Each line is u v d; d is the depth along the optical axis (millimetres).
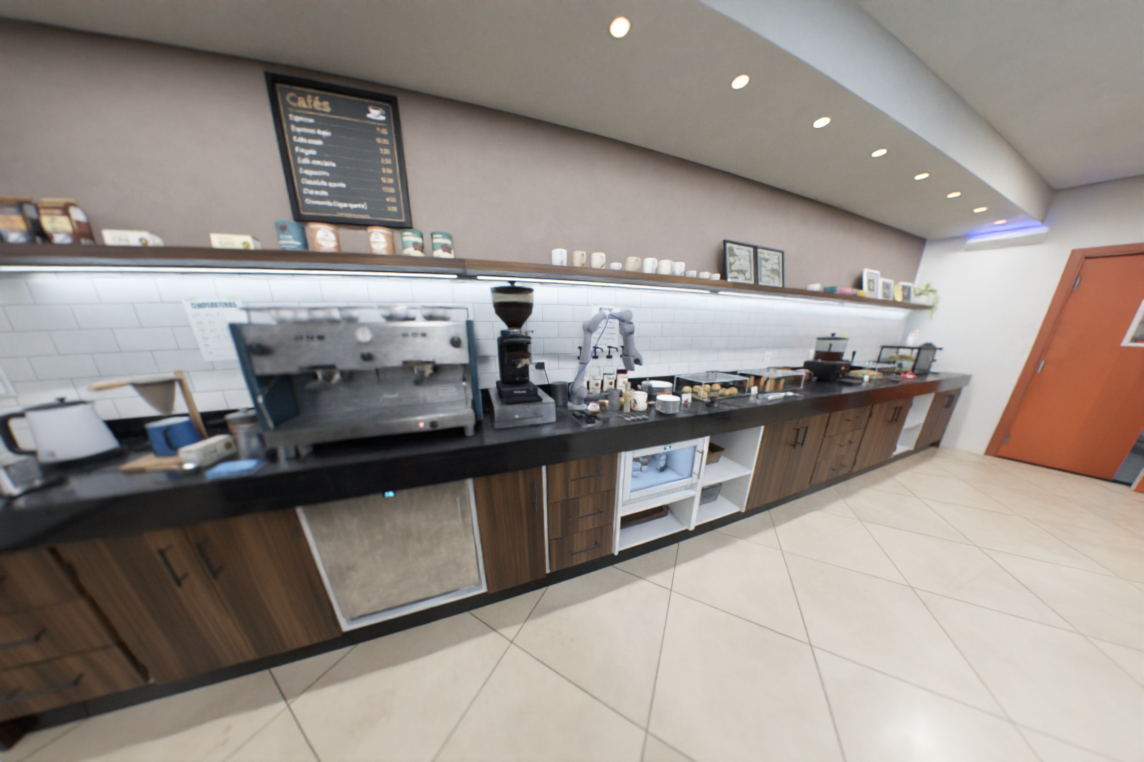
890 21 1027
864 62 1063
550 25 867
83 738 773
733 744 812
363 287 1245
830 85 1062
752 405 1491
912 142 1361
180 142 917
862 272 2519
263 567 866
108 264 882
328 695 931
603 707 914
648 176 1562
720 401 1581
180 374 908
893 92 1165
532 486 1147
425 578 1091
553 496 1198
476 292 1421
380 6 791
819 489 2167
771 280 1990
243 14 778
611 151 1455
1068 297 2216
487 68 1021
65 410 787
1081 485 2115
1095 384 2168
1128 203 1899
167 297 1016
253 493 778
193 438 895
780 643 1094
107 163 865
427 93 1127
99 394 1013
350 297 1237
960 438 2866
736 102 1176
